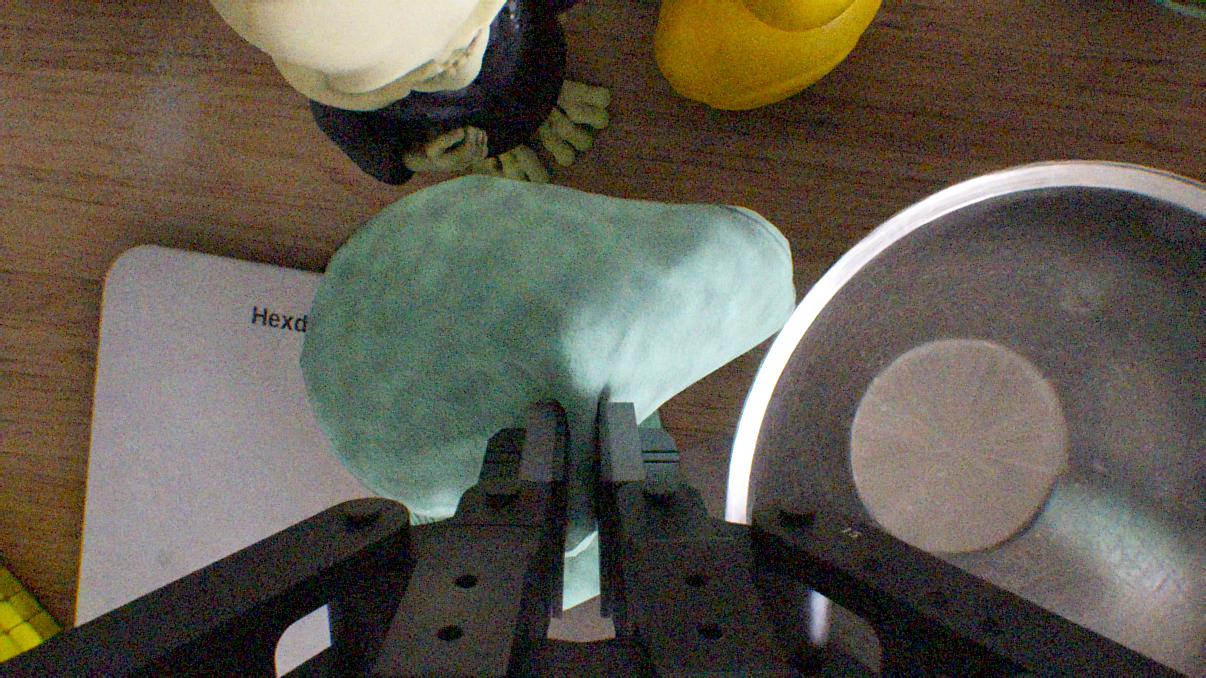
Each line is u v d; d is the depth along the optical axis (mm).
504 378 168
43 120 362
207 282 346
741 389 356
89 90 360
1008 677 88
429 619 85
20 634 363
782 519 116
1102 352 325
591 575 344
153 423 353
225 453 352
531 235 173
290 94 355
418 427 174
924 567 105
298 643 358
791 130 345
